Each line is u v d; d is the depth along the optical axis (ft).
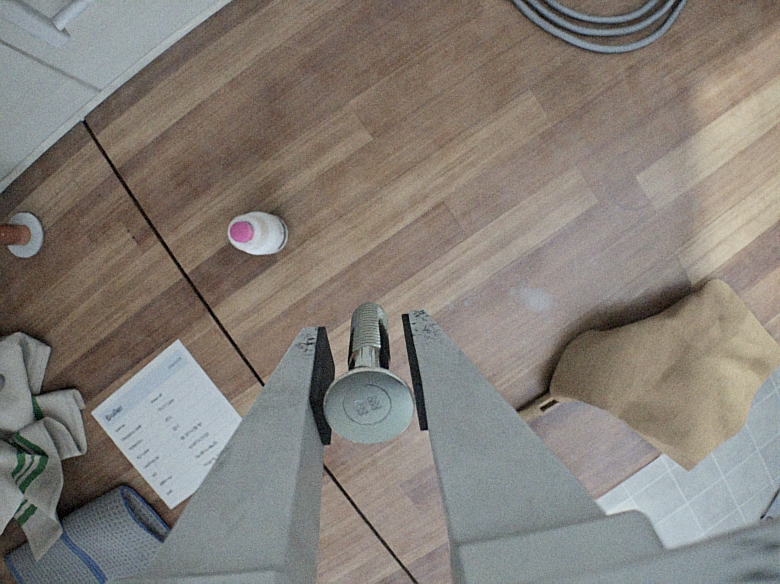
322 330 0.430
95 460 1.503
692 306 1.313
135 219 1.413
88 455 1.501
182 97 1.372
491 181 1.389
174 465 1.498
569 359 1.367
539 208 1.396
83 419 1.487
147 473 1.503
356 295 1.431
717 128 1.359
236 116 1.377
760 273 1.407
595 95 1.356
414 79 1.359
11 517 1.499
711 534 4.678
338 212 1.405
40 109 1.235
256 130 1.381
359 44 1.350
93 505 1.456
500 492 0.242
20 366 1.416
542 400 1.425
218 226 1.413
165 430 1.485
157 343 1.455
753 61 1.332
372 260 1.419
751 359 1.419
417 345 0.382
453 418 0.299
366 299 1.432
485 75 1.355
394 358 1.450
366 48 1.351
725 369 1.412
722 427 1.407
